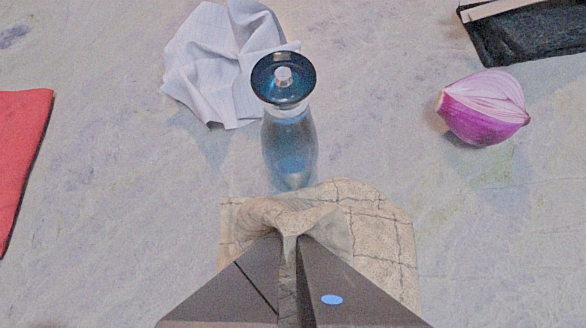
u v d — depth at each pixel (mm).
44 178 347
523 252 295
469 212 312
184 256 307
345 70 386
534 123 346
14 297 299
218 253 302
